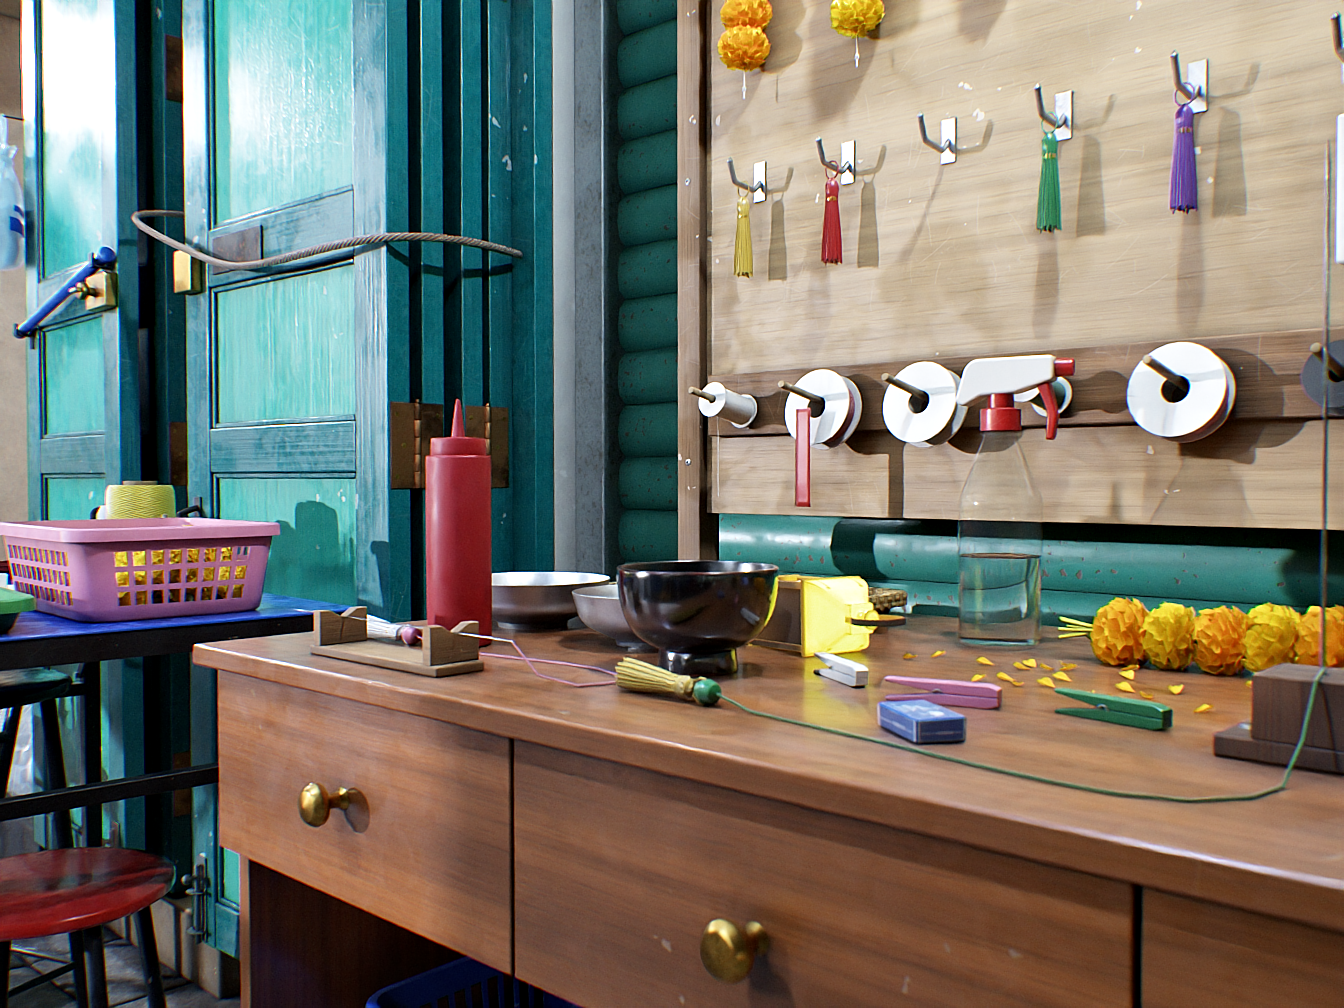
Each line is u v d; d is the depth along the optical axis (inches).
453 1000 45.33
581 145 68.81
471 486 39.66
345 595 66.66
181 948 85.83
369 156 63.54
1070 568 50.43
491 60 67.43
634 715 28.64
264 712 38.82
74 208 90.80
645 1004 27.09
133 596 50.51
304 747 37.14
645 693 31.53
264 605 56.83
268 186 71.40
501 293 68.20
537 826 29.56
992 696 29.26
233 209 74.28
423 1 64.08
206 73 75.54
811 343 51.88
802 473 48.64
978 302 46.39
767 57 53.24
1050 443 44.48
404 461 63.58
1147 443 42.02
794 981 24.17
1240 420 39.88
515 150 68.26
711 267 55.73
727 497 55.32
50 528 50.07
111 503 65.43
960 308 46.93
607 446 68.28
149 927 60.96
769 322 53.44
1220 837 18.93
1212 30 40.26
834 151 50.87
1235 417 39.40
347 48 65.51
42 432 96.57
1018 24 45.04
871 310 49.75
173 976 86.14
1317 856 17.98
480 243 64.38
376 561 63.81
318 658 37.67
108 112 84.12
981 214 46.23
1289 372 38.24
